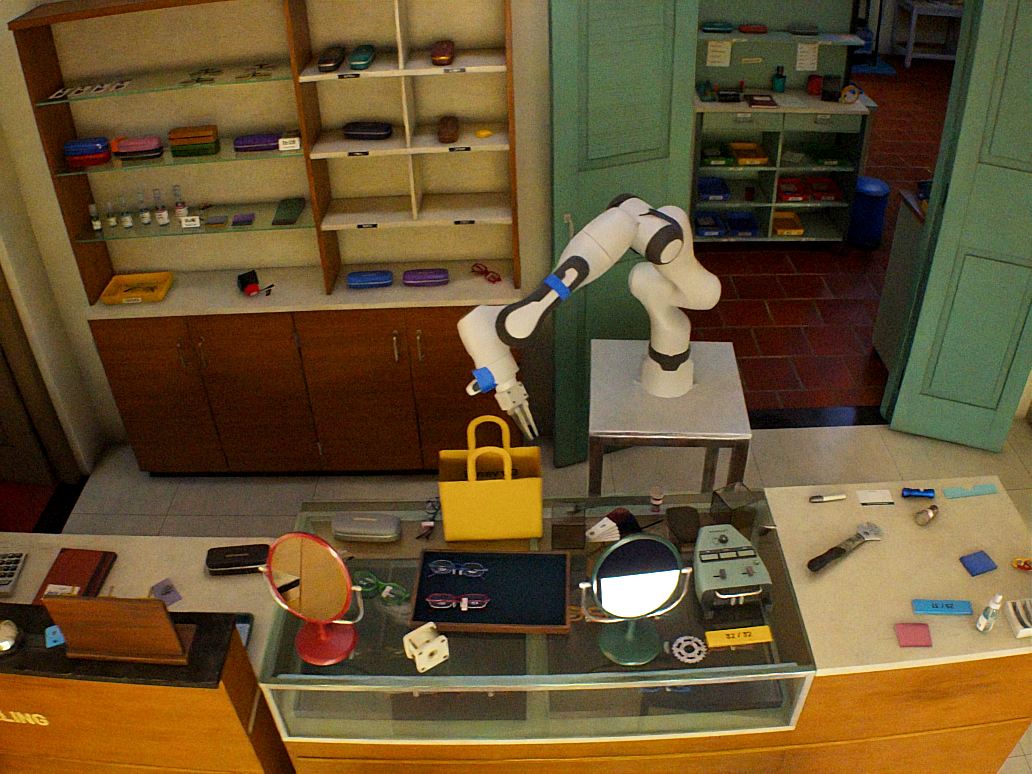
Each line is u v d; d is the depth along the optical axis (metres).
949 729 1.865
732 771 1.942
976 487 2.095
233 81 2.849
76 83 2.833
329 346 3.140
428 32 2.761
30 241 3.156
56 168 2.806
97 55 2.777
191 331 3.105
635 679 1.721
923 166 6.088
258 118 2.928
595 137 2.813
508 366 2.036
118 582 2.133
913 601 1.808
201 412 3.322
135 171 3.035
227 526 3.359
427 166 3.037
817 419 3.762
